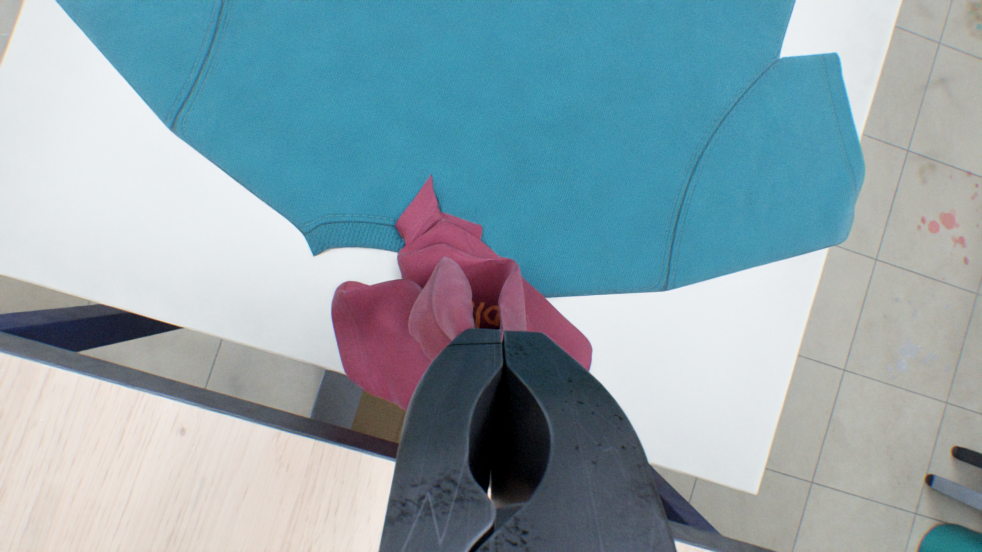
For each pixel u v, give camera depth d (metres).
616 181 0.428
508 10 0.421
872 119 1.318
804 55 0.445
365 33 0.410
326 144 0.406
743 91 0.439
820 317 1.300
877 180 1.317
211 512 0.325
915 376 1.322
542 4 0.423
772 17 0.441
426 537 0.104
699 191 0.434
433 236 0.396
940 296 1.331
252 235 0.405
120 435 0.320
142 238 0.398
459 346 0.166
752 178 0.439
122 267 0.396
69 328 0.461
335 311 0.406
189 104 0.397
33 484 0.315
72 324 0.463
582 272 0.424
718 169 0.436
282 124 0.404
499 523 0.121
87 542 0.318
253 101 0.402
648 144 0.431
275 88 0.403
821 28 0.450
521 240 0.420
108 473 0.319
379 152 0.410
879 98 1.320
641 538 0.107
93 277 0.394
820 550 1.294
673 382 0.435
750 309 0.442
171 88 0.396
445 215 0.415
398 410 1.027
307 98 0.405
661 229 0.431
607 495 0.116
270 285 0.406
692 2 0.435
